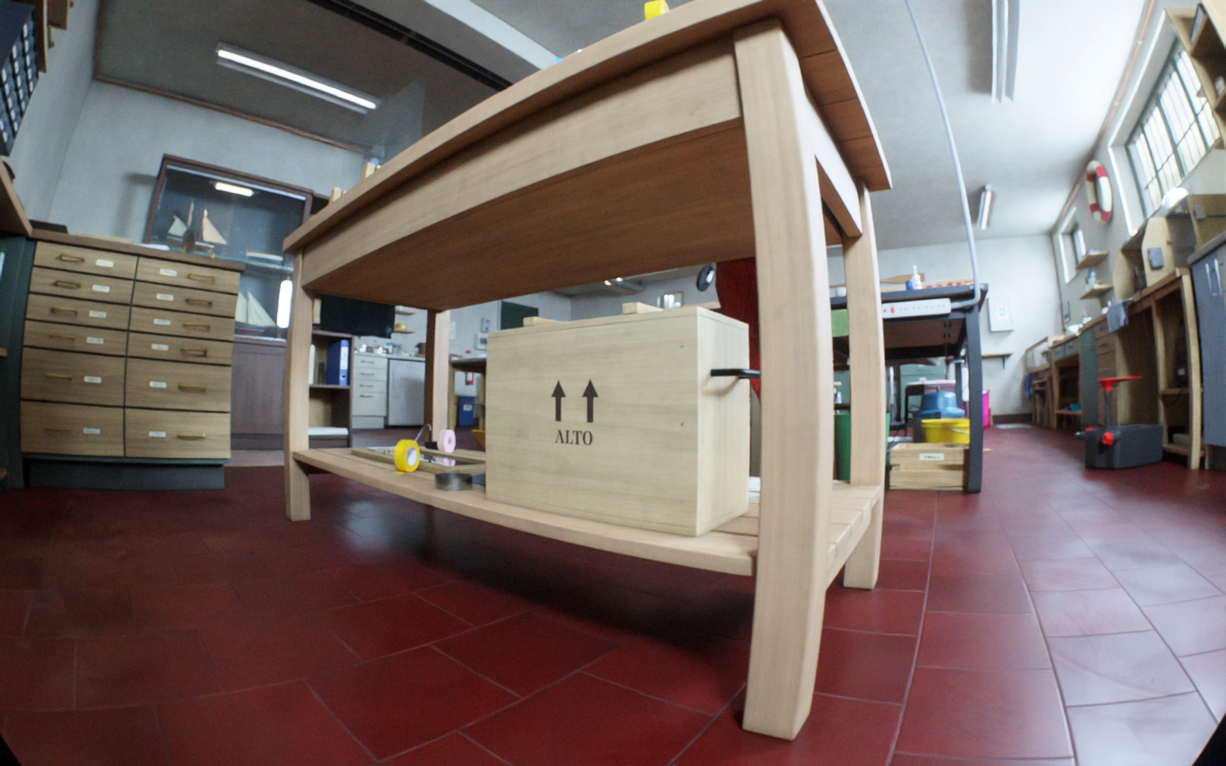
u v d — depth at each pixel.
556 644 0.660
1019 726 0.308
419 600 0.788
